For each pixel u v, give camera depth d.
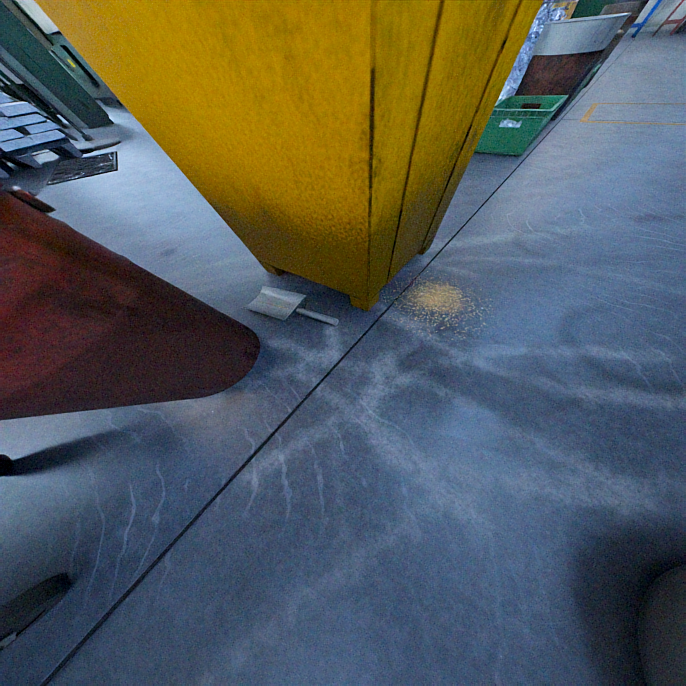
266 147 0.190
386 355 0.402
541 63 0.876
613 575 0.228
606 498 0.264
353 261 0.299
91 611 0.240
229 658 0.214
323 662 0.209
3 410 0.151
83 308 0.154
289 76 0.131
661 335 0.385
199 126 0.207
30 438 0.360
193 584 0.246
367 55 0.106
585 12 1.536
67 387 0.167
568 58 0.834
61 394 0.169
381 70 0.114
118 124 2.206
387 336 0.427
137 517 0.286
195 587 0.245
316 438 0.327
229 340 0.329
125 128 2.037
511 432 0.313
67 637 0.230
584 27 0.758
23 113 1.234
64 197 1.039
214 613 0.232
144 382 0.223
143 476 0.314
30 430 0.368
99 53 0.186
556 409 0.327
